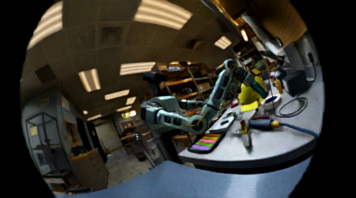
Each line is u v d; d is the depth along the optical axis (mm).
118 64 2158
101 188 889
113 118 6383
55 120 795
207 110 393
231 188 71
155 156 2588
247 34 783
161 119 500
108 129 6029
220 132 348
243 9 367
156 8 1136
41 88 646
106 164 2766
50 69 699
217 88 382
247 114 369
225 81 373
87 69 1614
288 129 92
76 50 993
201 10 1414
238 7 357
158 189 130
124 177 1577
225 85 374
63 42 620
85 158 1026
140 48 2022
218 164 199
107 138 5727
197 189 102
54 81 995
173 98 825
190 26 1876
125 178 1523
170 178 161
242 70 330
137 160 2648
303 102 73
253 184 52
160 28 1667
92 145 2609
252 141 178
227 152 208
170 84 1944
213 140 319
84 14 545
